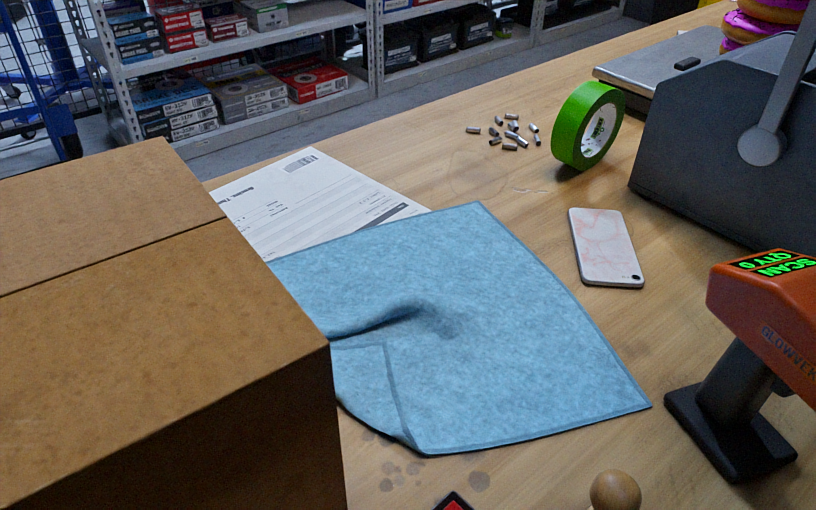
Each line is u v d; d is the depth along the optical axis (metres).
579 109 0.739
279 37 2.554
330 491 0.375
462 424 0.485
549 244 0.680
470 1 3.163
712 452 0.459
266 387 0.285
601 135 0.816
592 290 0.618
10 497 0.232
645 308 0.598
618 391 0.514
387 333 0.564
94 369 0.282
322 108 2.888
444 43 3.323
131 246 0.357
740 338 0.408
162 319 0.309
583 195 0.761
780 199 0.619
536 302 0.600
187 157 2.557
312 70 2.972
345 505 0.398
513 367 0.532
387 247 0.668
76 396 0.270
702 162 0.672
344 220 0.712
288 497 0.349
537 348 0.552
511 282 0.624
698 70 0.634
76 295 0.323
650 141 0.714
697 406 0.490
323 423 0.331
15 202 0.393
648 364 0.540
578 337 0.563
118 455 0.251
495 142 0.862
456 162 0.824
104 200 0.395
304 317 0.311
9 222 0.375
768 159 0.598
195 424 0.269
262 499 0.334
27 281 0.331
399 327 0.570
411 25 3.232
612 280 0.619
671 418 0.494
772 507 0.434
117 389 0.273
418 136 0.884
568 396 0.508
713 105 0.636
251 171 0.801
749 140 0.605
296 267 0.639
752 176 0.633
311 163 0.818
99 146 2.658
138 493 0.270
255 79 2.790
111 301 0.319
